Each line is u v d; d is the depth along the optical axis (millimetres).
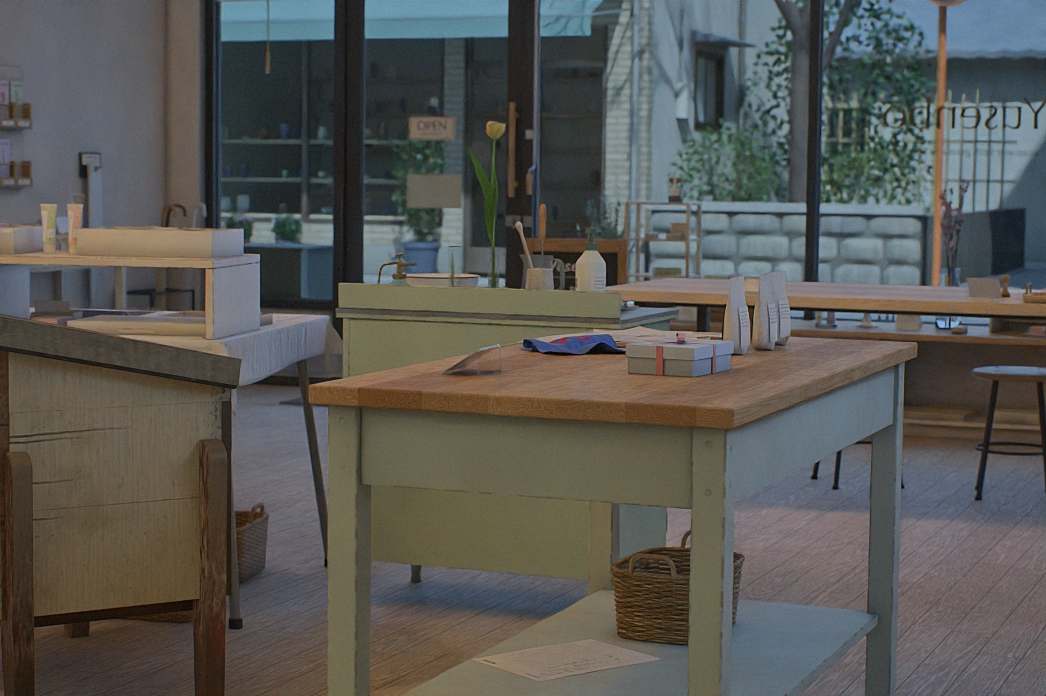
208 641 4391
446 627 5235
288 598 5562
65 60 10118
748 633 4197
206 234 5143
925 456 8476
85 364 4231
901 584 5841
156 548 4347
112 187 10546
